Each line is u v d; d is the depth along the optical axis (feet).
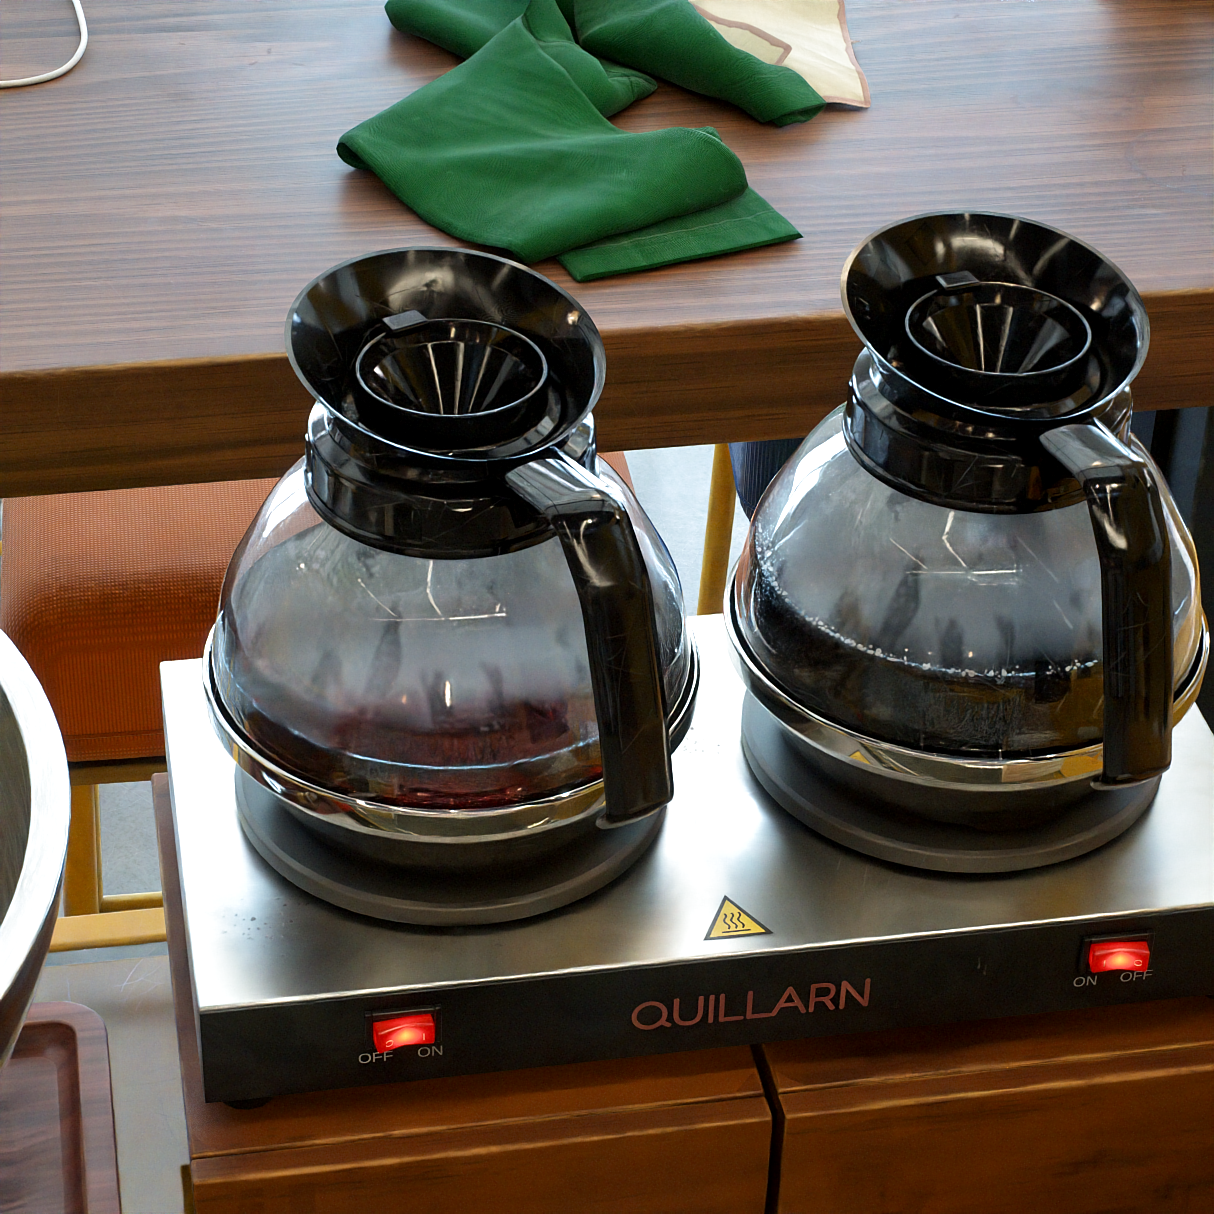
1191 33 5.412
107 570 5.736
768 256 4.717
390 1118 3.343
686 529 10.300
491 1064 3.339
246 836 3.454
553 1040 3.335
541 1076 3.401
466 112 4.936
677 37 5.107
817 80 5.140
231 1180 3.269
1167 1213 3.567
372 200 4.831
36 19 5.339
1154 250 4.763
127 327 4.494
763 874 3.423
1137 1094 3.442
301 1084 3.305
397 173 4.813
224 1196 3.278
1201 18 5.464
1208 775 3.588
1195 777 3.584
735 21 5.278
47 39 5.275
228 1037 3.248
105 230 4.730
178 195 4.829
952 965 3.378
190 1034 3.443
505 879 3.354
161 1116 4.290
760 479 6.448
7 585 5.797
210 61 5.221
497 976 3.277
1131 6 5.498
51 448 4.465
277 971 3.273
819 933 3.345
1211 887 3.424
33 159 4.915
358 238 4.730
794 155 4.993
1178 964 3.440
